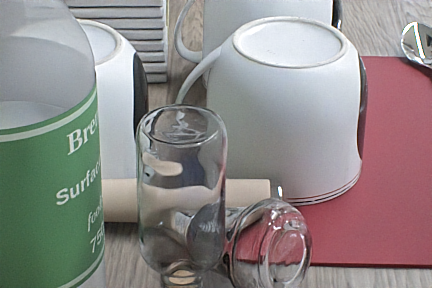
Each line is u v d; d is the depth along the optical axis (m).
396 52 0.728
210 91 0.561
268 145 0.541
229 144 0.555
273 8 0.617
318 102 0.532
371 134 0.626
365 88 0.556
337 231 0.541
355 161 0.568
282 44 0.565
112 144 0.550
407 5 0.799
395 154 0.607
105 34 0.574
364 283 0.508
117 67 0.544
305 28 0.578
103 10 0.654
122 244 0.534
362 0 0.806
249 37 0.568
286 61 0.547
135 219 0.534
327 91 0.533
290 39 0.570
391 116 0.645
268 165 0.547
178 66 0.706
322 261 0.519
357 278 0.512
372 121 0.640
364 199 0.566
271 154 0.544
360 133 0.563
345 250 0.527
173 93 0.673
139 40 0.668
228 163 0.561
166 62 0.677
